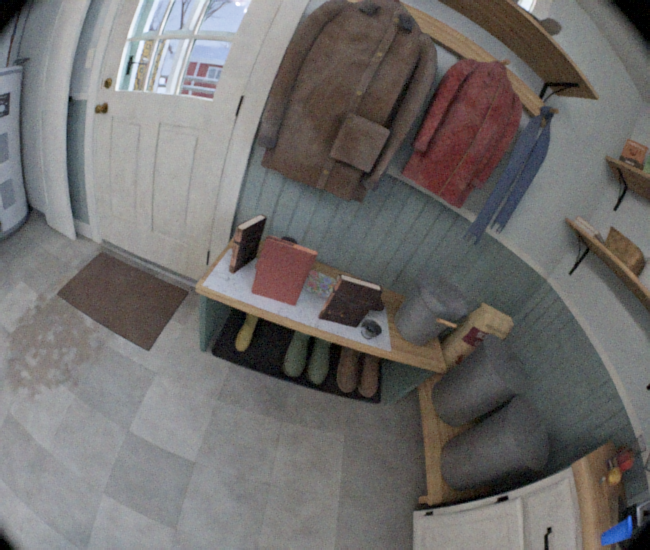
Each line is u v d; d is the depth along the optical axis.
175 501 0.537
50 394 0.525
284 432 0.938
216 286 0.814
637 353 0.371
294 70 0.562
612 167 0.508
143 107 0.733
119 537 0.308
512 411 0.697
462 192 0.779
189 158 0.906
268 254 0.752
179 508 0.523
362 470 0.898
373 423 1.114
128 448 0.597
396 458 0.987
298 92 0.626
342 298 0.819
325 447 0.943
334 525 0.661
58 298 0.825
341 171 0.784
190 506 0.548
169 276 1.314
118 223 1.135
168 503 0.518
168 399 0.832
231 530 0.534
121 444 0.592
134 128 0.798
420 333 0.923
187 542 0.428
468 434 0.860
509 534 0.287
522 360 1.061
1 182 0.552
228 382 1.017
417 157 0.734
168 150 0.880
